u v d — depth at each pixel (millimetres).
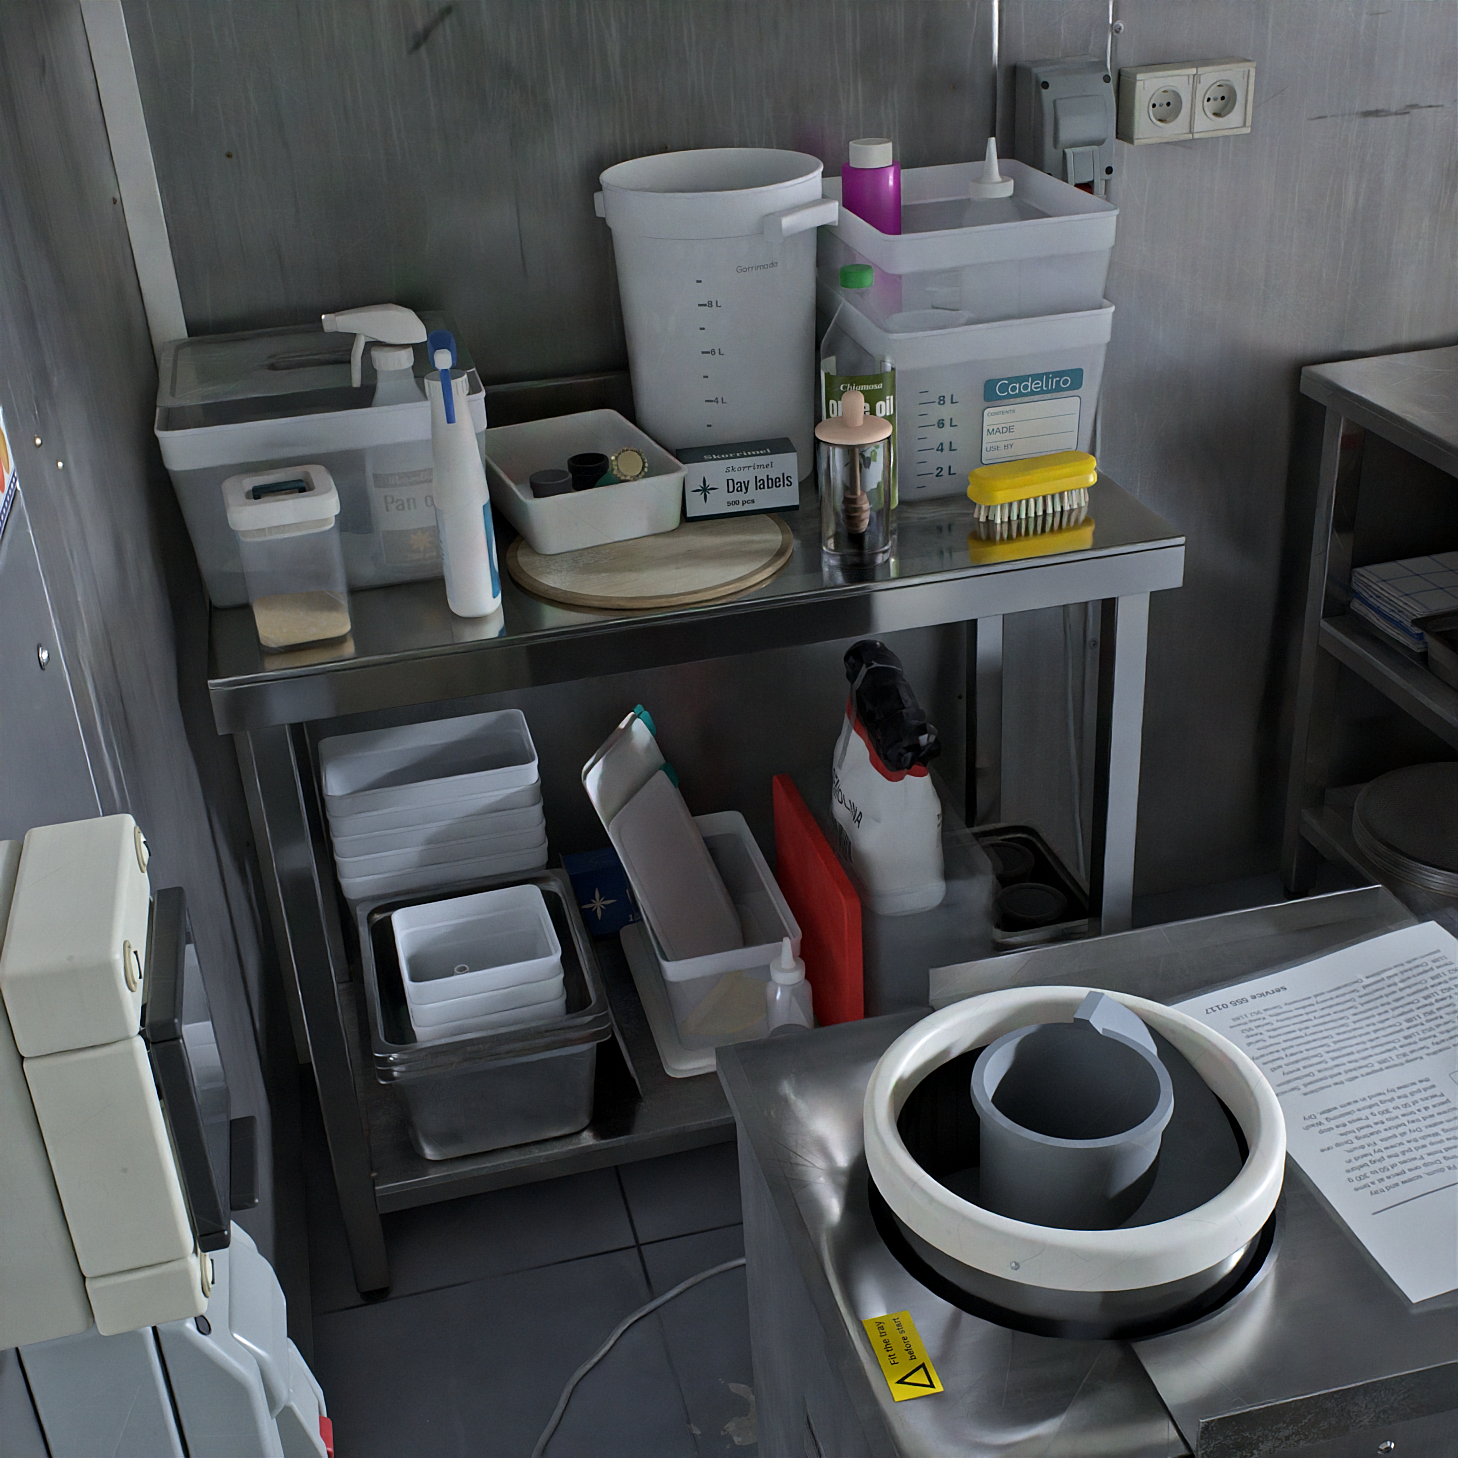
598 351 2267
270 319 2157
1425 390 2364
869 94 2208
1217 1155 1142
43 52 1568
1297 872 2787
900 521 2026
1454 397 2333
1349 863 2619
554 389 2223
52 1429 776
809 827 2241
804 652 2522
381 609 1887
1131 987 1339
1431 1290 1060
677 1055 2254
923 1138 1234
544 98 2122
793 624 1882
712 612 1853
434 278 2181
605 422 2183
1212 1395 1008
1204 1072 1184
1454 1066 1211
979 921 2304
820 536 2000
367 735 2375
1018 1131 1086
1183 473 2539
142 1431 788
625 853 2256
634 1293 2170
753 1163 1222
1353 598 2700
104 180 1898
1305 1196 1139
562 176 2165
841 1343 1059
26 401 1165
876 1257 1118
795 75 2177
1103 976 1352
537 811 2307
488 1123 2118
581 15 2092
